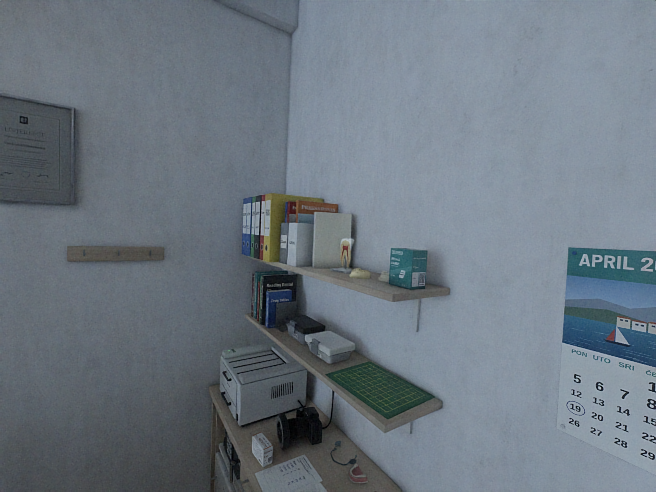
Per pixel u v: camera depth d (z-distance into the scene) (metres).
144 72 1.488
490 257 0.834
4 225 1.261
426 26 1.025
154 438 1.624
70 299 1.394
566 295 0.687
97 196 1.422
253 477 1.113
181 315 1.655
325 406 1.519
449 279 0.940
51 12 1.294
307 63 1.716
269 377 1.439
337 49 1.467
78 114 1.365
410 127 1.079
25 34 1.256
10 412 1.310
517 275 0.776
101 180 1.426
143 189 1.519
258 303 1.666
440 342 0.965
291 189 1.868
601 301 0.636
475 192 0.873
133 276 1.522
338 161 1.449
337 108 1.462
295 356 1.257
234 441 1.304
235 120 1.740
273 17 1.742
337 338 1.270
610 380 0.623
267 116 1.841
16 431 1.325
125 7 1.430
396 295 0.807
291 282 1.690
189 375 1.699
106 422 1.502
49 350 1.366
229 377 1.503
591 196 0.653
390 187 1.158
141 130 1.498
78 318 1.415
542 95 0.734
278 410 1.476
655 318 0.570
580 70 0.672
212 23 1.639
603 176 0.637
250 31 1.751
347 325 1.375
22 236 1.293
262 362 1.604
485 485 0.839
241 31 1.724
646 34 0.586
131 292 1.522
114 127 1.439
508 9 0.802
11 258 1.279
